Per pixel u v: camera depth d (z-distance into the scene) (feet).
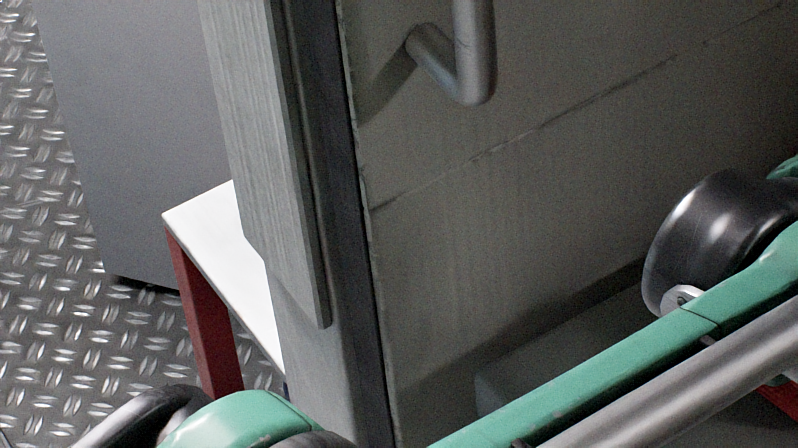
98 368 6.771
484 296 3.234
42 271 7.075
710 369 1.713
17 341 6.877
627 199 3.278
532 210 3.165
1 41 7.873
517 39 2.908
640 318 3.220
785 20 3.212
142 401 1.685
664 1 3.028
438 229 3.073
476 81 2.664
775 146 3.407
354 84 2.789
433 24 2.793
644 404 1.660
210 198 4.846
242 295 4.639
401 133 2.899
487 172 3.052
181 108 6.216
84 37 6.144
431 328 3.212
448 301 3.193
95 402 6.678
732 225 2.040
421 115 2.898
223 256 4.722
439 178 3.004
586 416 1.823
